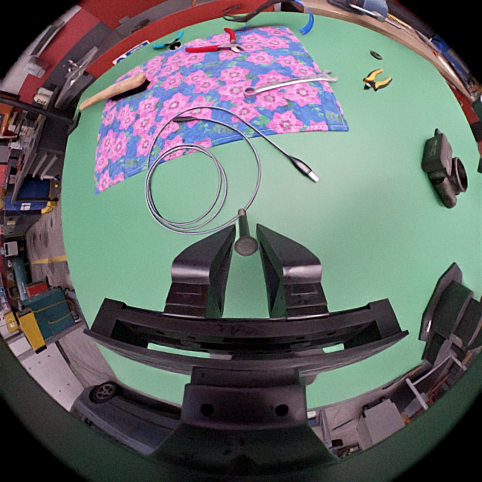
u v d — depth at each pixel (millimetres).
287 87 183
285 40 162
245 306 234
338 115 178
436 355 132
